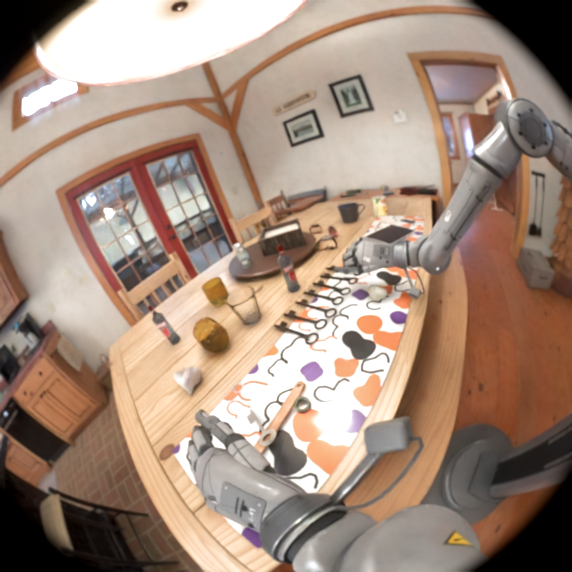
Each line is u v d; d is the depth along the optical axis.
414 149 1.334
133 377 0.489
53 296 1.155
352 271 0.445
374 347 0.356
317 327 0.446
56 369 0.857
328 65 1.146
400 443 0.068
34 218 0.844
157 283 1.042
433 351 0.555
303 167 2.254
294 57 1.212
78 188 1.187
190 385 0.390
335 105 1.481
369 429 0.085
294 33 0.931
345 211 0.948
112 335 1.731
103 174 1.365
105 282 1.624
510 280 0.967
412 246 0.356
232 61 1.510
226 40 0.353
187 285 0.982
